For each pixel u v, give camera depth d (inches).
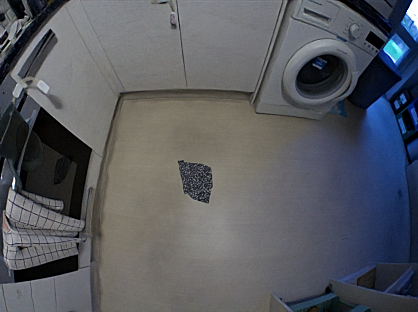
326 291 28.04
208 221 36.28
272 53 28.81
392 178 37.01
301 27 19.64
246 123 43.81
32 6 9.15
